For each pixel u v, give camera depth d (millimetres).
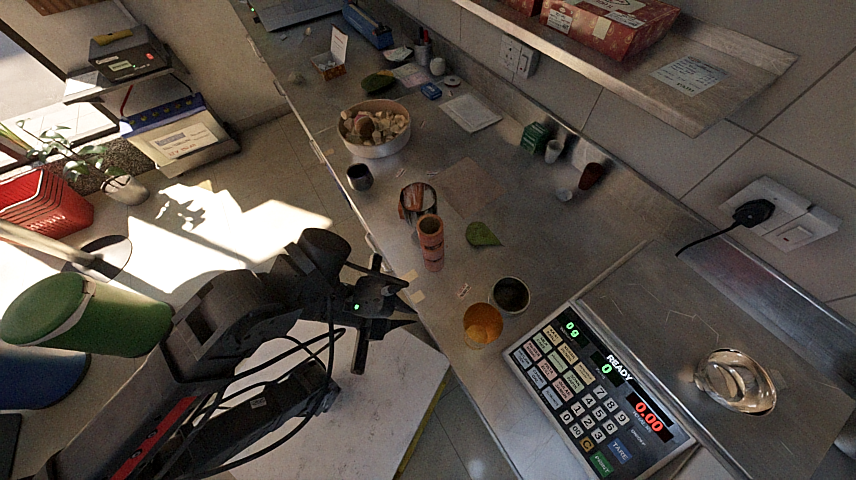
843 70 382
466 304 647
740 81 428
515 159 886
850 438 463
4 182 1682
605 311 508
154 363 252
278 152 2216
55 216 1727
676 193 656
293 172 2094
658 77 439
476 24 935
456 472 1151
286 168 2119
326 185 2013
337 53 1176
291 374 506
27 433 1269
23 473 1191
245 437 387
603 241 721
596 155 774
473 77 1065
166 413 249
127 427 237
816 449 394
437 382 620
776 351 463
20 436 1264
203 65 1923
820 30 382
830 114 410
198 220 1888
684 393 437
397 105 969
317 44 1336
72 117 2579
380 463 549
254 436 407
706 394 435
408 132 926
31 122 2564
